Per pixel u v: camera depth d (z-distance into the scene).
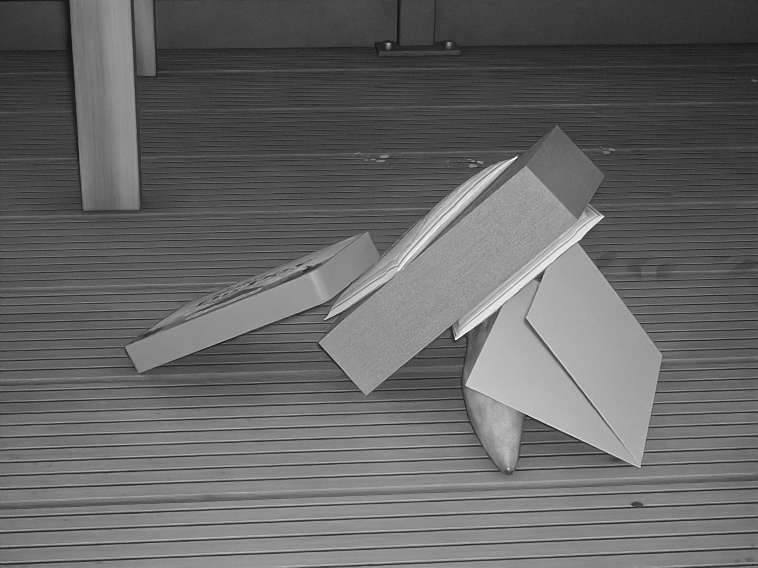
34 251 1.130
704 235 1.180
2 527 0.779
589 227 0.879
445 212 0.876
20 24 1.666
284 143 1.382
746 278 1.101
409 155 1.355
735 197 1.264
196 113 1.465
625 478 0.834
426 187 1.276
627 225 1.198
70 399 0.911
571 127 1.441
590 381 0.852
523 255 0.856
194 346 0.916
